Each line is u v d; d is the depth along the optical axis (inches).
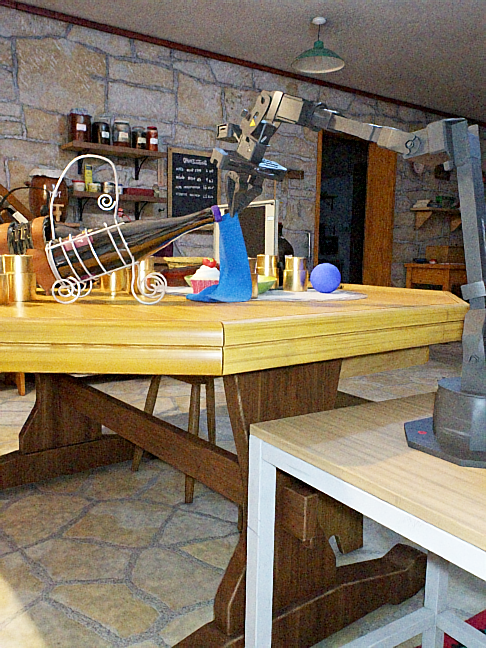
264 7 135.29
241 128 40.08
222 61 170.10
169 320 30.72
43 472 81.05
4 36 135.15
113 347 30.33
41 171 132.60
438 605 45.22
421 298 49.28
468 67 175.73
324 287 51.51
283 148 186.99
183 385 143.31
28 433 79.70
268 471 34.29
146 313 33.81
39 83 140.77
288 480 44.95
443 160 32.97
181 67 162.56
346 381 151.26
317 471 29.56
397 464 28.48
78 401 76.05
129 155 152.55
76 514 73.09
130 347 30.35
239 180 40.61
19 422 110.67
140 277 47.65
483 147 251.24
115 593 56.55
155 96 158.91
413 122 222.68
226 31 150.62
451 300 47.77
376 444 31.40
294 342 33.59
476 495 25.00
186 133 165.79
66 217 137.88
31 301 39.75
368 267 231.14
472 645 42.61
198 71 165.80
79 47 145.39
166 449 58.58
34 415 79.98
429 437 31.65
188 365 30.43
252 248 69.07
